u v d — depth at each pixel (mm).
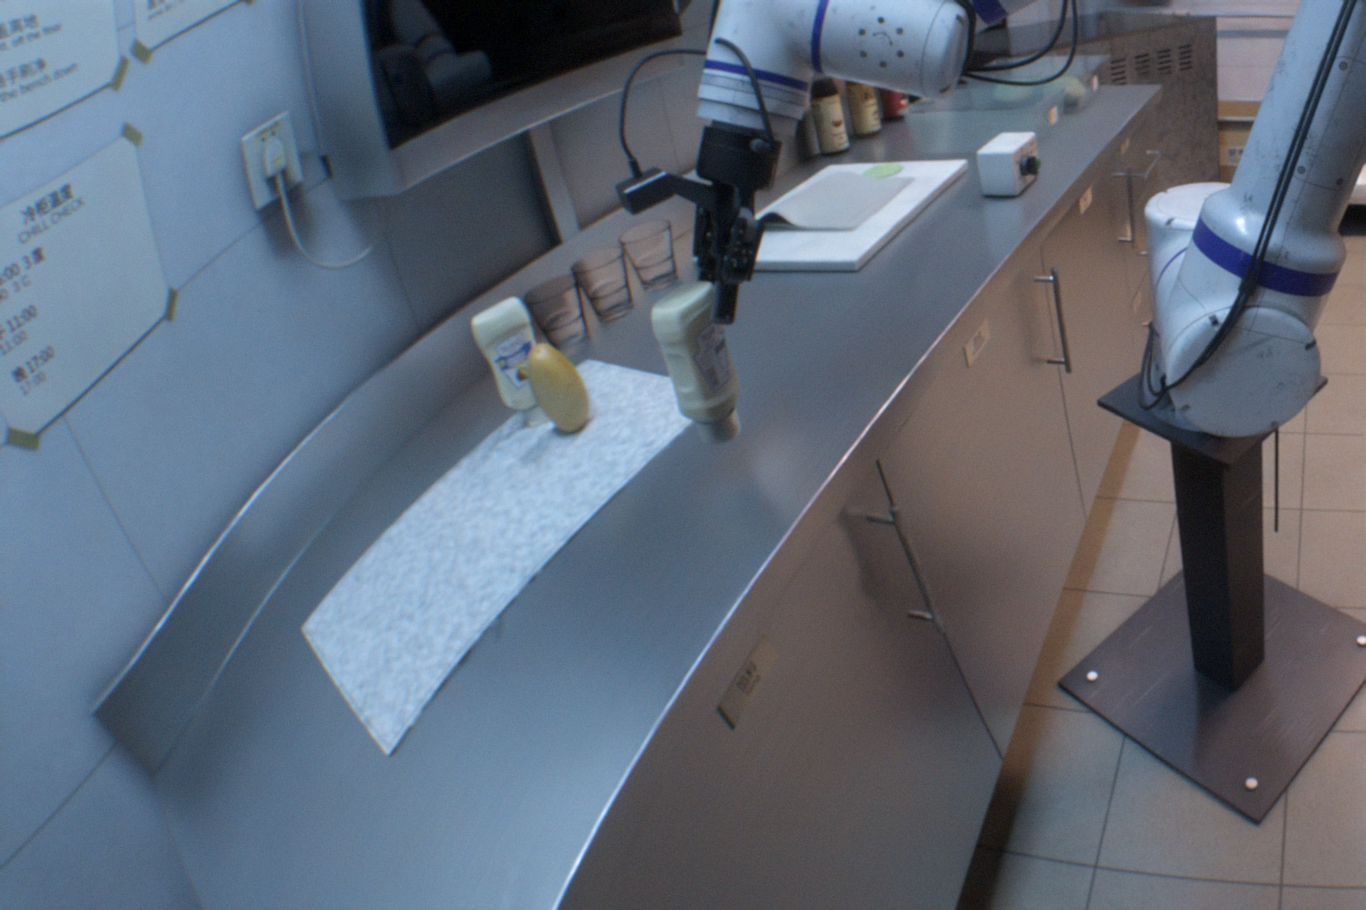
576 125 901
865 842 635
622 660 417
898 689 754
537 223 837
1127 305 1877
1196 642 1321
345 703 255
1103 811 1102
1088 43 2317
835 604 651
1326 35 663
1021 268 1171
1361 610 1520
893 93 1756
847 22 566
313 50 374
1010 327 1131
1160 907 955
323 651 277
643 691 399
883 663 729
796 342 841
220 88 234
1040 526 1260
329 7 355
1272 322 735
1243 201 733
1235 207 735
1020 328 1173
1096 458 1617
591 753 341
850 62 586
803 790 553
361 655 304
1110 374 1729
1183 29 2653
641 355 796
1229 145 3279
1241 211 730
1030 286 1213
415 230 609
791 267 1014
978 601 993
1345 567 1631
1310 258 724
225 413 260
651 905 329
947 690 875
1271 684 1341
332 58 380
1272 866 1026
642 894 325
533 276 817
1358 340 2507
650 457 622
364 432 499
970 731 931
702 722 443
